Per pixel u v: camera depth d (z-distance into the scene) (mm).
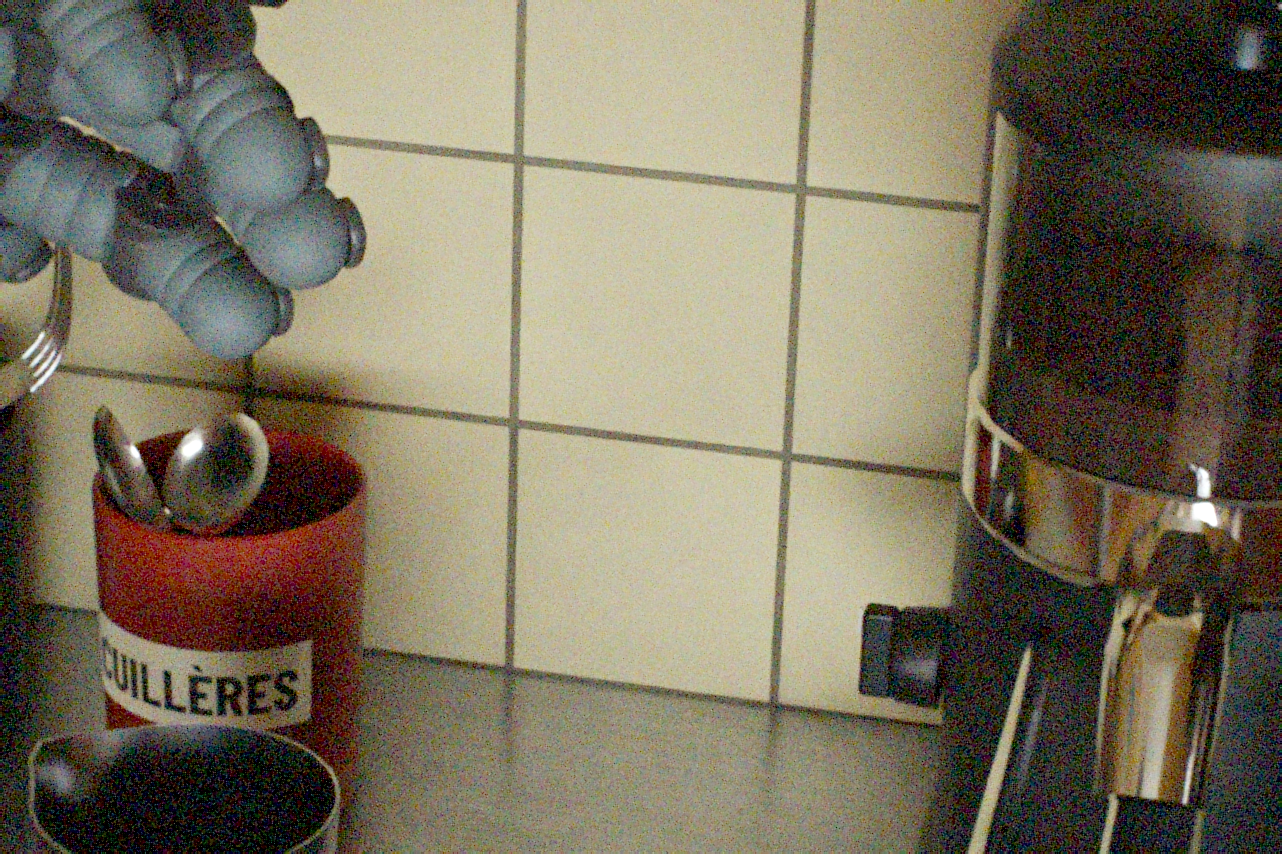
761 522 1253
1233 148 809
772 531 1253
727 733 1261
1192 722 803
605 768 1235
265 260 454
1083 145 825
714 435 1243
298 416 1278
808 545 1252
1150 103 831
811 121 1189
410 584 1295
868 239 1201
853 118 1185
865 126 1186
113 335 1282
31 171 475
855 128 1187
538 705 1276
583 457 1258
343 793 1198
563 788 1221
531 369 1249
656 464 1253
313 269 454
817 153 1193
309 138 439
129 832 1044
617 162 1211
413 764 1233
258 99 437
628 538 1267
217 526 1111
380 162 1231
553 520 1271
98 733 1032
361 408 1271
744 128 1196
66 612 1332
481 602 1291
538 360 1247
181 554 1132
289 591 1143
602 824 1199
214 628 1142
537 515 1272
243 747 1039
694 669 1282
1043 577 1013
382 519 1287
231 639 1144
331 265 455
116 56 417
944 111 1177
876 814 1211
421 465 1275
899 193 1192
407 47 1212
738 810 1211
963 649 1060
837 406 1228
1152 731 802
